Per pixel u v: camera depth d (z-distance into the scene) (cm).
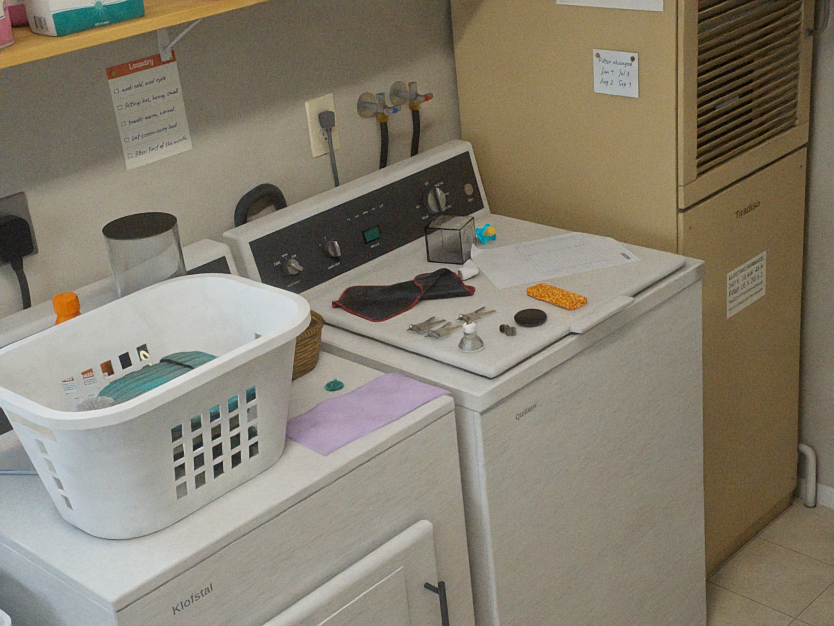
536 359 228.0
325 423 213.6
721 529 313.6
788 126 293.7
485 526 229.9
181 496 197.0
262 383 193.6
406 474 213.6
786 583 312.6
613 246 264.7
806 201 311.5
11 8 208.3
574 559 251.9
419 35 290.8
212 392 186.2
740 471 313.9
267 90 263.4
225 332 214.3
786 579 314.0
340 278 267.6
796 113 293.4
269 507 192.7
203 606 187.8
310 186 277.6
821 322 320.9
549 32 275.9
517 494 233.4
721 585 313.9
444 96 301.1
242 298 210.1
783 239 302.5
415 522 218.1
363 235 271.6
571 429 241.1
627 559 266.3
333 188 272.4
